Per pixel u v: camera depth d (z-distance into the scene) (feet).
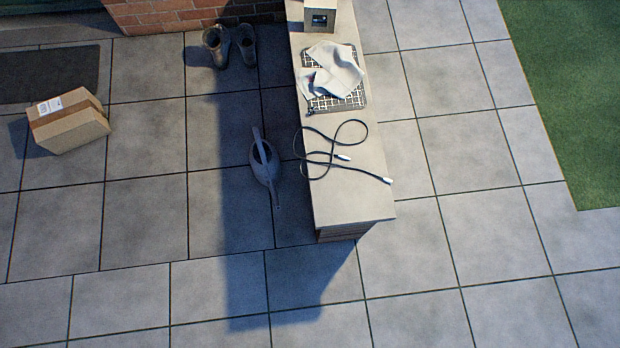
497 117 6.001
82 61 6.339
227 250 5.276
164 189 5.584
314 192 3.635
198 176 5.654
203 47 6.461
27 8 6.455
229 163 5.726
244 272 5.174
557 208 5.490
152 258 5.238
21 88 6.161
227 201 5.521
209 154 5.777
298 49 4.209
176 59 6.376
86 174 5.663
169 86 6.194
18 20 6.607
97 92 6.150
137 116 6.001
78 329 4.928
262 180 5.373
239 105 6.073
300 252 5.268
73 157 5.758
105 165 5.722
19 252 5.266
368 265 5.207
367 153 3.776
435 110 6.045
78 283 5.125
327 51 4.145
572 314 4.997
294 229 5.379
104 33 6.555
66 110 5.478
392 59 6.381
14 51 6.420
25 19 6.615
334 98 3.984
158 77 6.253
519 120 5.983
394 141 5.857
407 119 5.989
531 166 5.714
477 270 5.187
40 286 5.113
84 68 6.292
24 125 5.942
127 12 6.021
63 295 5.072
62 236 5.343
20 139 5.859
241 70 6.303
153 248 5.285
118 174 5.664
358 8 6.755
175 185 5.605
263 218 5.433
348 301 5.045
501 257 5.248
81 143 5.763
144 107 6.058
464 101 6.102
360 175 3.695
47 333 4.913
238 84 6.209
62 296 5.068
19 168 5.695
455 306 5.026
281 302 5.040
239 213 5.459
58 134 5.352
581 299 5.061
